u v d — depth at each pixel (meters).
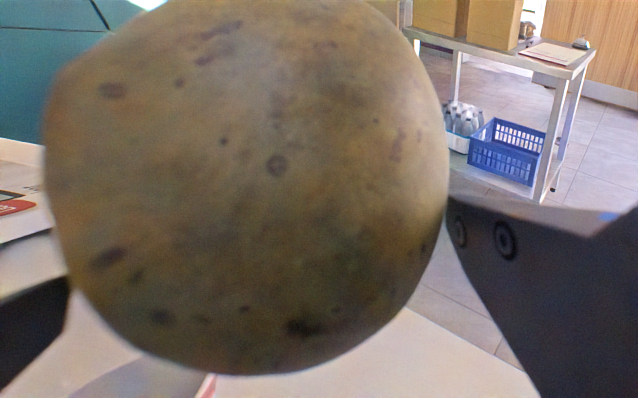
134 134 0.060
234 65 0.062
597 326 0.055
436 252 1.558
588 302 0.056
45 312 0.071
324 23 0.072
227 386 0.297
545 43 1.687
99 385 0.250
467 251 0.088
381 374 0.308
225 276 0.057
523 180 1.714
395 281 0.071
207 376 0.241
